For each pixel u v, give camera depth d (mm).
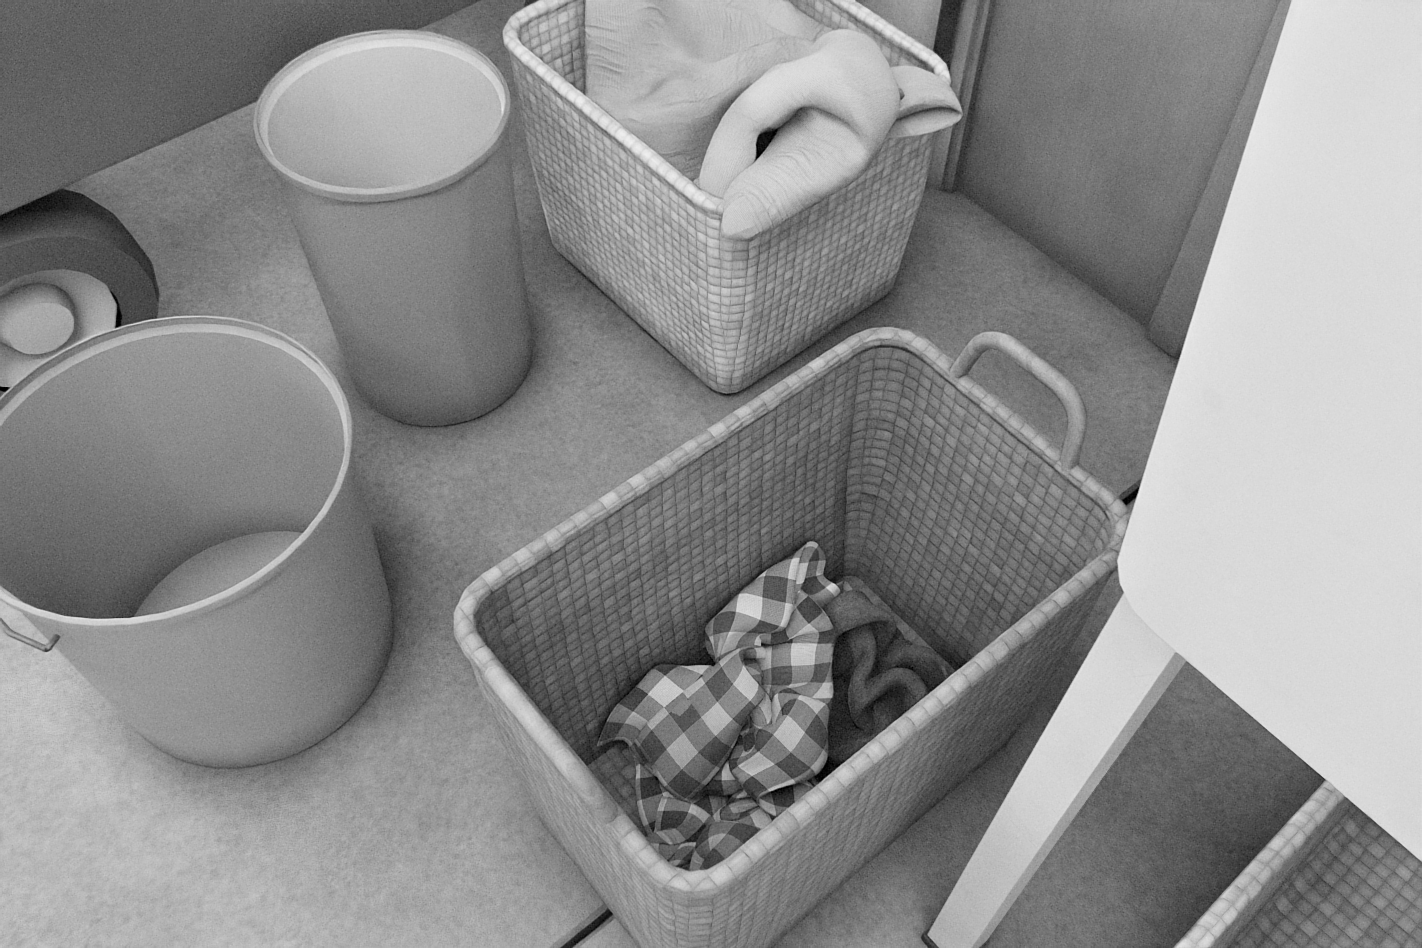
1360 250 346
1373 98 318
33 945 970
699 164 1262
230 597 845
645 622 970
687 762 983
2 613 1130
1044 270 1376
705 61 1229
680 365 1297
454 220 1057
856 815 809
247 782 1043
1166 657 555
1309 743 485
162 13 1044
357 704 1070
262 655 922
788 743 967
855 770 731
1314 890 991
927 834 1021
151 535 1111
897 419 983
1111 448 1241
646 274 1221
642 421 1256
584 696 975
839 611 1057
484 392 1233
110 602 1089
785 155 1043
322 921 980
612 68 1256
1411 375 355
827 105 1014
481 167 1044
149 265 1210
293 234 1400
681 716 989
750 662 1028
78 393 983
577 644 925
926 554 1046
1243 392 409
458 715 1077
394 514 1192
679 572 958
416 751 1058
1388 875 999
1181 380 442
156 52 1061
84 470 1021
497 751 1059
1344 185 338
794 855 767
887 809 862
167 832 1019
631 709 996
